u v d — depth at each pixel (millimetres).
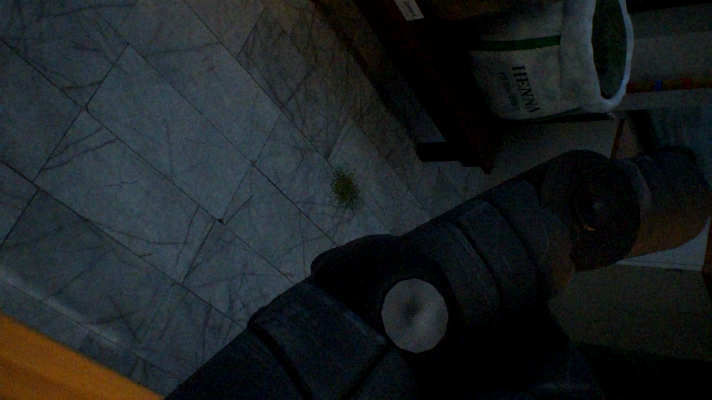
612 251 117
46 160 1264
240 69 1643
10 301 1215
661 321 2431
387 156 2150
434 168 2384
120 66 1383
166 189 1478
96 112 1342
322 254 162
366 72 2050
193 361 1549
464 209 113
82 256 1325
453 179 2495
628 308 2439
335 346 93
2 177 1199
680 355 2625
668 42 2154
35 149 1246
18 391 441
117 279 1388
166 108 1474
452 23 1927
